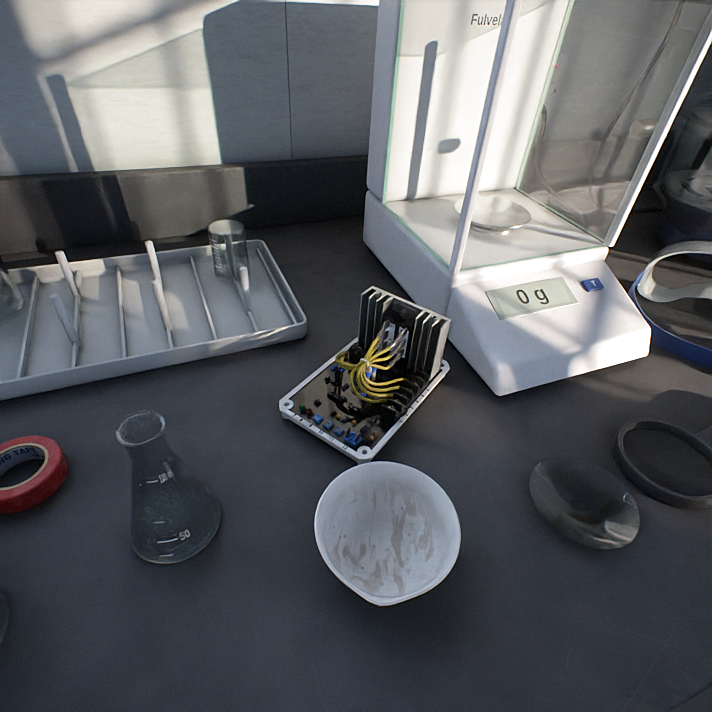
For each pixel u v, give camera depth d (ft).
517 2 1.033
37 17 1.586
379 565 1.024
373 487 1.113
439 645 0.922
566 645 0.938
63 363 1.442
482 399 1.452
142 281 1.816
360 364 1.299
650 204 2.800
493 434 1.345
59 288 1.744
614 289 1.659
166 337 1.567
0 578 0.971
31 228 1.891
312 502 1.142
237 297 1.774
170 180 1.970
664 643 0.954
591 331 1.543
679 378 1.589
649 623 0.981
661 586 1.042
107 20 1.653
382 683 0.869
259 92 1.965
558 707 0.860
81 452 1.214
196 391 1.403
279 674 0.870
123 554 1.020
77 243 1.990
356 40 1.982
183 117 1.918
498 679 0.886
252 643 0.905
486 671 0.894
